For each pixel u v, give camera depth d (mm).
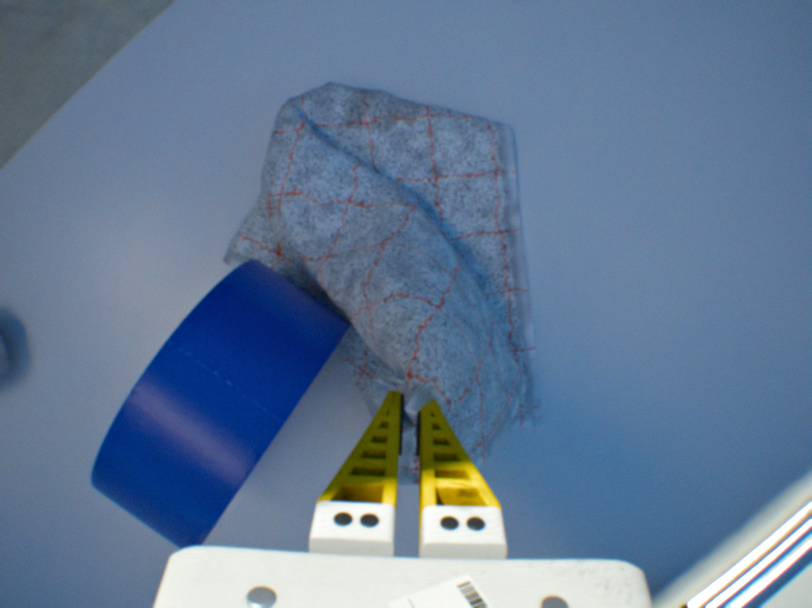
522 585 117
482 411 231
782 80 321
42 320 305
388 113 294
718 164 319
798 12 321
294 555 124
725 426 321
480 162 303
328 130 293
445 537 132
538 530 317
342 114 292
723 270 320
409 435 215
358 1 311
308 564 121
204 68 308
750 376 321
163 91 307
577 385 317
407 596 114
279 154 271
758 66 320
